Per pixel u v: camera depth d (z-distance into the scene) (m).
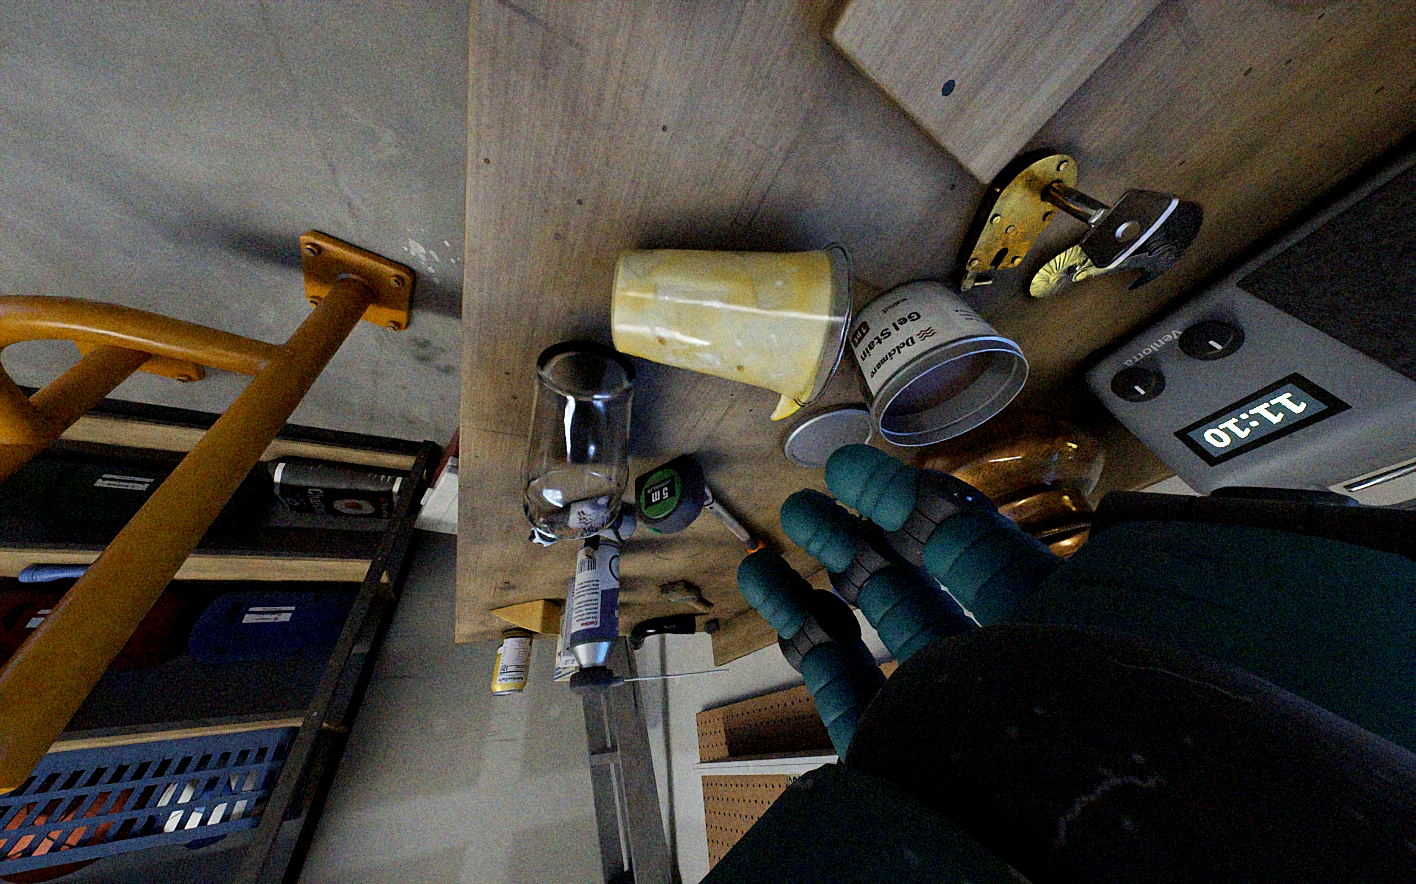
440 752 1.401
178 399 1.299
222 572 1.196
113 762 0.901
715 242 0.231
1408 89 0.217
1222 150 0.229
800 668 0.085
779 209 0.221
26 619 1.026
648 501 0.386
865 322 0.276
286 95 0.779
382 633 1.521
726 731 0.954
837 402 0.367
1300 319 0.251
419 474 1.519
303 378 0.839
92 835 0.831
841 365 0.328
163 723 0.920
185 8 0.679
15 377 1.161
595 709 1.485
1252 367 0.266
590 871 1.386
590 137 0.184
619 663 1.274
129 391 1.250
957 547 0.062
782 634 0.089
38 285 0.981
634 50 0.163
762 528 0.578
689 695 1.193
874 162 0.209
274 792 0.928
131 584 0.551
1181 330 0.299
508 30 0.154
